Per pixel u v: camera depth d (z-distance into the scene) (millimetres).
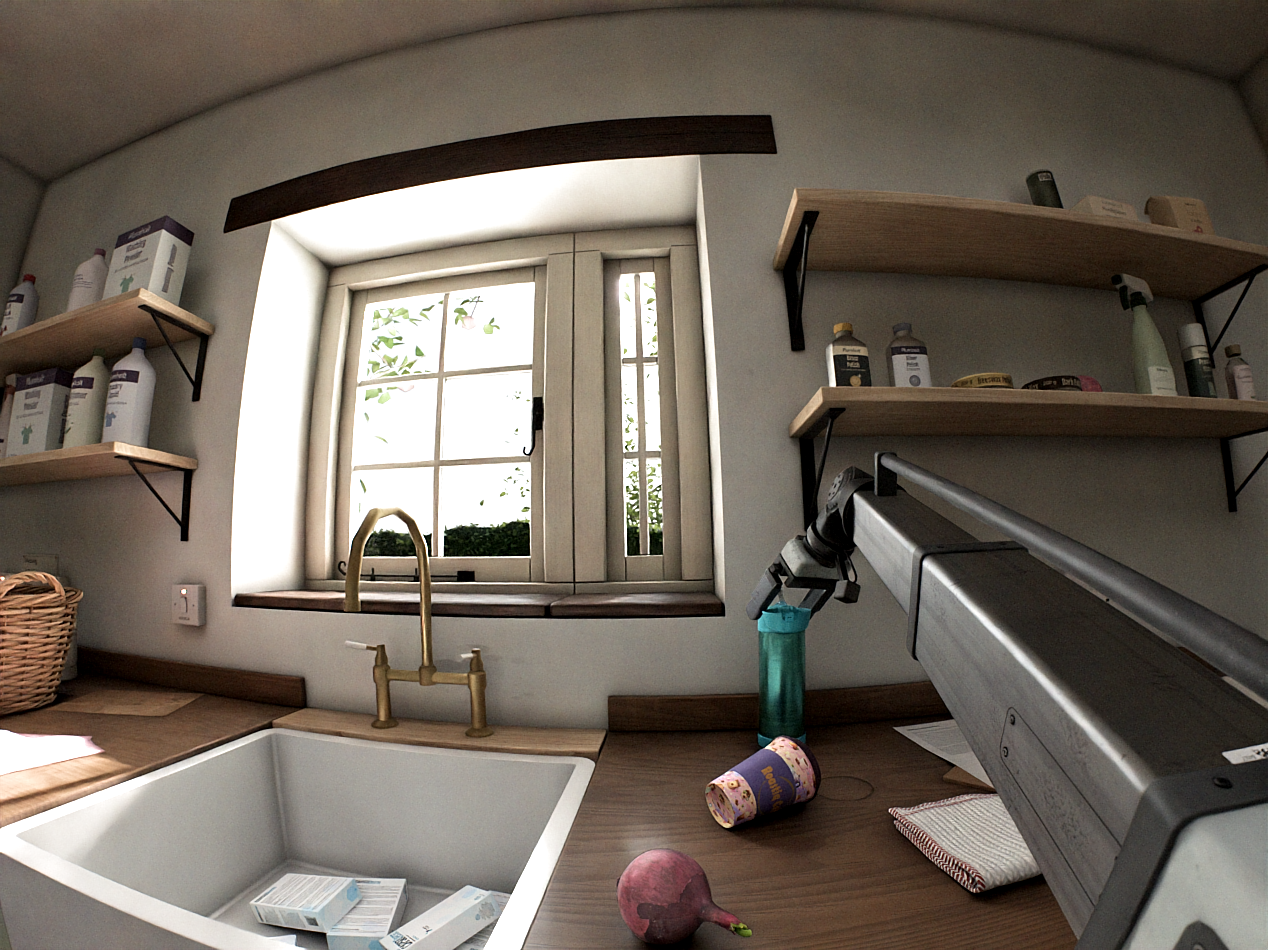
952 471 878
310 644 948
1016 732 188
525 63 1047
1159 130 901
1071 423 763
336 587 1219
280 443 1153
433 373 1305
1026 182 877
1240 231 858
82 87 930
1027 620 213
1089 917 119
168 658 976
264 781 749
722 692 876
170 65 964
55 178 1206
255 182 1086
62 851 389
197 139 1135
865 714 833
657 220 1218
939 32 973
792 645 754
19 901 303
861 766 649
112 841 455
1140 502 835
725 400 925
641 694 888
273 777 772
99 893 303
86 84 926
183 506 1002
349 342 1332
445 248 1286
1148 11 795
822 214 756
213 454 1011
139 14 798
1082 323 879
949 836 414
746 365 928
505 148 1016
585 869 442
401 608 938
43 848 368
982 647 227
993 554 303
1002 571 274
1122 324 870
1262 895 61
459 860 742
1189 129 894
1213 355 842
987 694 219
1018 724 187
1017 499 862
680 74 1008
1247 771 88
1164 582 813
